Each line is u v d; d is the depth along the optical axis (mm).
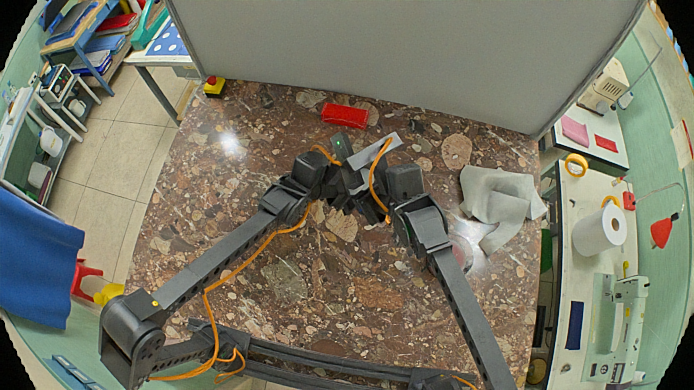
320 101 1178
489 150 1121
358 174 653
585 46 677
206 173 1071
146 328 338
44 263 810
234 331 851
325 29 904
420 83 1052
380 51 952
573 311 1009
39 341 646
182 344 560
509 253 988
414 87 1078
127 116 2185
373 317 919
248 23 917
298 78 1156
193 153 1099
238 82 1212
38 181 1730
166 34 1431
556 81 849
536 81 883
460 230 1015
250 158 1093
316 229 1011
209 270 468
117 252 1807
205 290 473
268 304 926
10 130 1205
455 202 1049
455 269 477
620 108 1350
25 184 1786
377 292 946
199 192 1047
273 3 829
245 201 1038
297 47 999
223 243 520
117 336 319
